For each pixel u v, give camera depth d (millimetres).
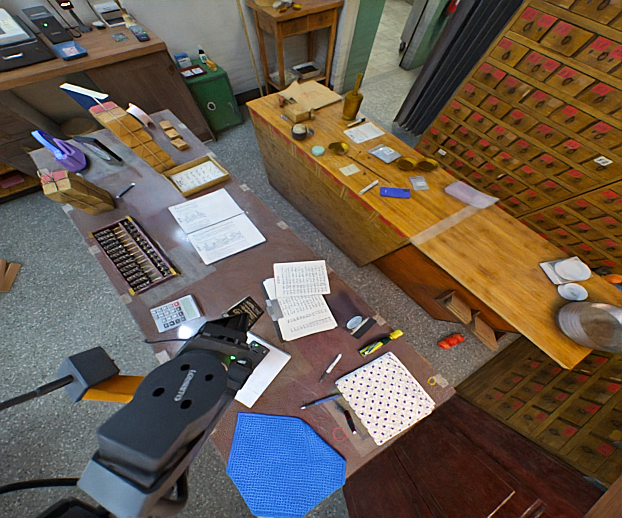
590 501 671
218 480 1225
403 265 1354
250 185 1997
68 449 1260
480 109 1239
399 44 2931
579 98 947
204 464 1249
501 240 886
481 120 1273
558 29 862
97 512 124
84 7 1314
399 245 999
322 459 531
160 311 638
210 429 339
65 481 222
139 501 98
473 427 1082
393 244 1035
